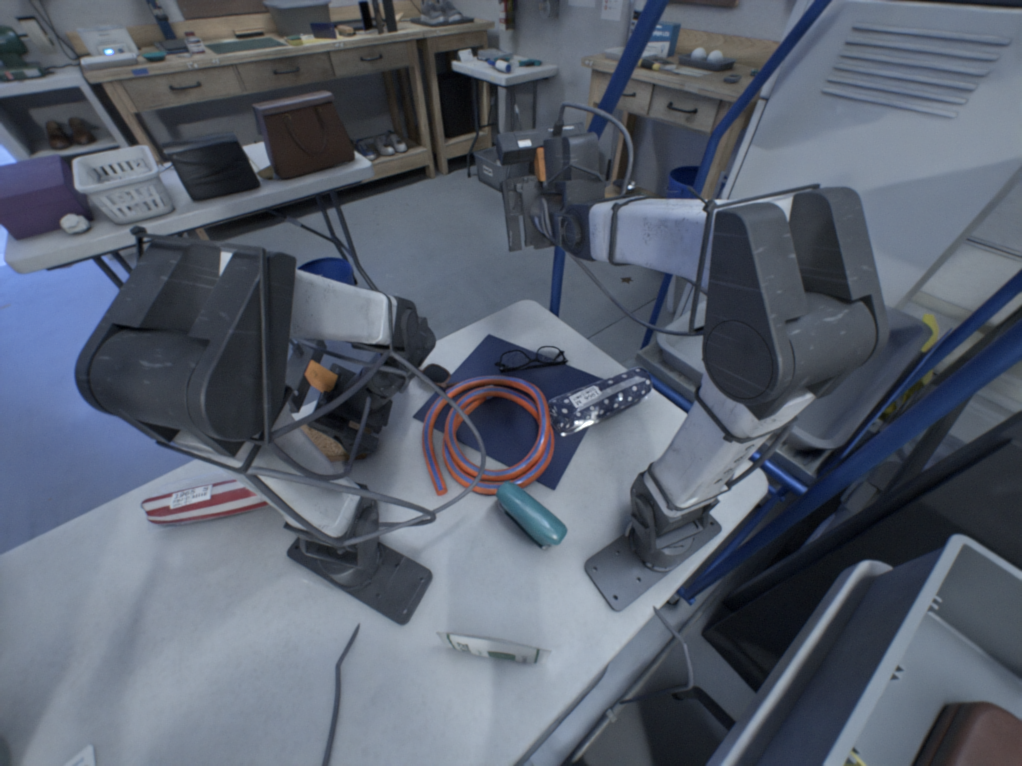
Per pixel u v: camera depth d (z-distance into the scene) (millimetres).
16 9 1950
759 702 448
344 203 2919
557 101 2701
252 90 2226
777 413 285
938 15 635
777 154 892
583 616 496
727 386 275
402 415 706
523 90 2895
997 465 501
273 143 1311
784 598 837
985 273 1474
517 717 433
